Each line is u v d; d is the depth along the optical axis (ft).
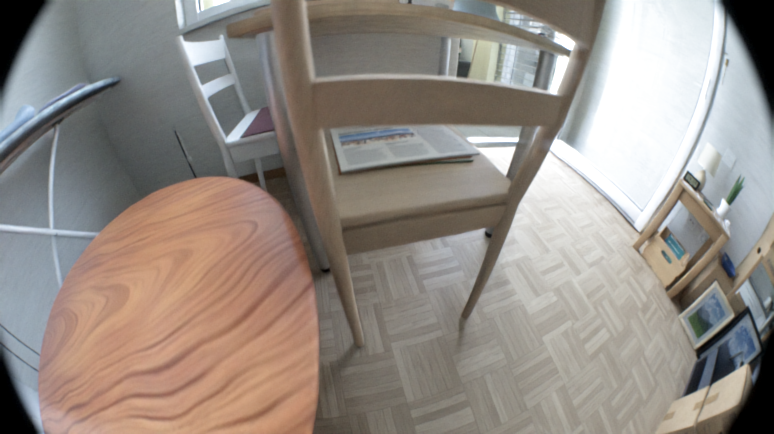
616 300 1.999
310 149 0.683
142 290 0.808
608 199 3.598
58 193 0.997
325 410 1.499
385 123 0.634
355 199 1.172
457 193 1.210
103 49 1.045
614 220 3.166
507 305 2.197
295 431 0.509
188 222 1.217
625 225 3.056
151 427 0.346
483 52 6.793
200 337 0.703
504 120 0.674
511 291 2.319
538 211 3.327
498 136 5.601
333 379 1.712
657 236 2.109
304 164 0.733
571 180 4.136
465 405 1.506
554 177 4.170
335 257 1.155
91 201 1.770
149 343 0.616
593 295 2.127
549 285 2.325
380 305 2.270
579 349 1.681
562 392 1.402
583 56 0.524
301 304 0.865
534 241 2.855
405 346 1.952
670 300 1.699
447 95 0.583
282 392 0.605
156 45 1.651
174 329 0.701
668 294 1.761
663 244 1.978
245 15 1.997
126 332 0.610
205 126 2.942
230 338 0.725
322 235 1.067
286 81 0.503
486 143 5.139
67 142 1.063
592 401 1.222
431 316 2.169
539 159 0.966
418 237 1.269
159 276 0.893
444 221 1.226
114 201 2.377
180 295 0.832
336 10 0.839
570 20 0.377
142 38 1.424
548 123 0.766
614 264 2.428
